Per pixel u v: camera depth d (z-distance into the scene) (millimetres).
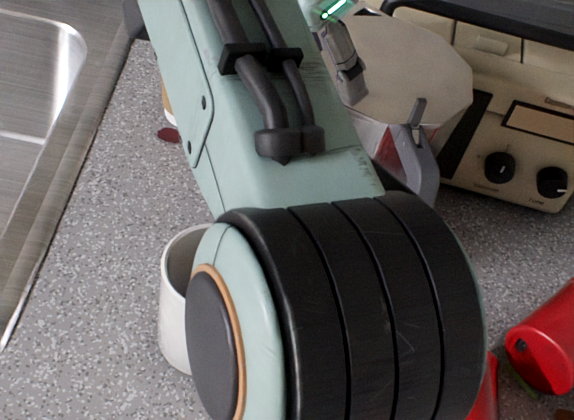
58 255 675
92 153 758
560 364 633
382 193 215
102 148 764
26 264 659
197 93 236
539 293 742
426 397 191
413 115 550
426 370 189
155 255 692
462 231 777
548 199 789
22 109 958
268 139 208
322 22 443
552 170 754
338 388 179
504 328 708
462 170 786
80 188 727
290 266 182
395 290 187
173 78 256
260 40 235
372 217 200
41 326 629
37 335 623
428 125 560
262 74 216
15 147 972
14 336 619
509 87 707
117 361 620
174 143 786
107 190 731
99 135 775
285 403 178
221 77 223
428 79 593
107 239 695
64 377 604
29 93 940
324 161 216
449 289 192
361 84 512
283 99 225
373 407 185
